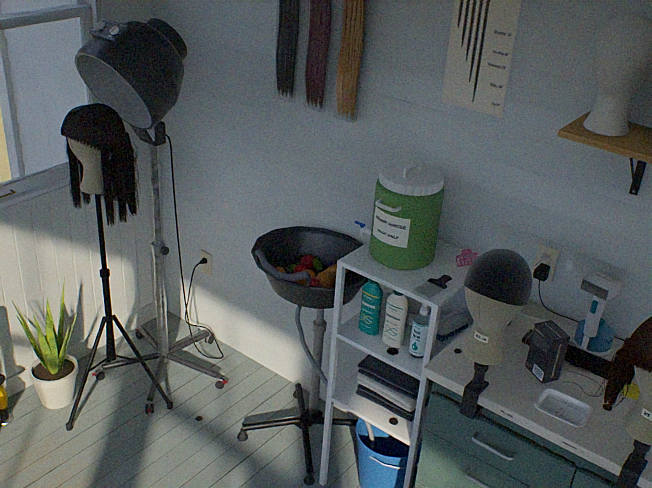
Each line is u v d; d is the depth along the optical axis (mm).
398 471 2783
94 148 2607
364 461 2829
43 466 2927
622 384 1842
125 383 3373
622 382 1839
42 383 3099
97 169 2709
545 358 2104
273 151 3015
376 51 2546
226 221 3348
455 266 2468
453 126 2469
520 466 2127
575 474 2043
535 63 2219
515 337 2320
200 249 3536
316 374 3043
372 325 2563
